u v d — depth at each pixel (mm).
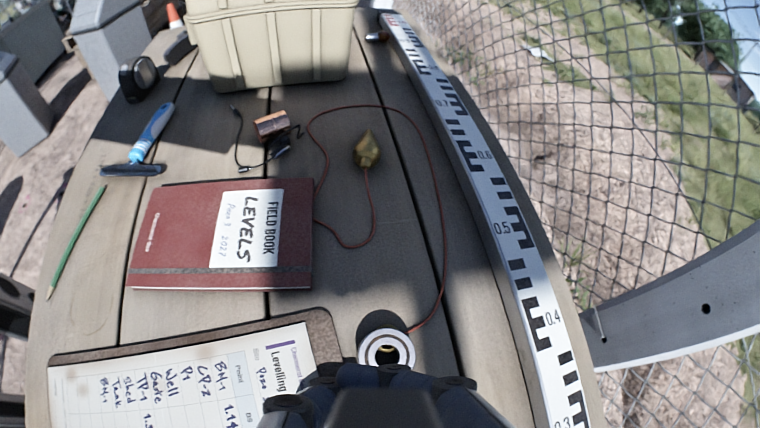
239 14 261
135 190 283
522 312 238
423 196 314
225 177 302
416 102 394
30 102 1058
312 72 368
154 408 184
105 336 207
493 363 239
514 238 272
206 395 197
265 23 284
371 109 376
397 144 351
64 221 253
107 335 208
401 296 261
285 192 281
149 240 243
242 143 327
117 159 302
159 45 455
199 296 240
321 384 130
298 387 211
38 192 1093
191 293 240
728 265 178
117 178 289
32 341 183
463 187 318
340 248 276
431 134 364
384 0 1401
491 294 270
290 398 106
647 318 300
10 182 1097
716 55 10267
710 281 203
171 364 204
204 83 384
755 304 140
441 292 263
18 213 1011
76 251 239
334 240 280
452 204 314
